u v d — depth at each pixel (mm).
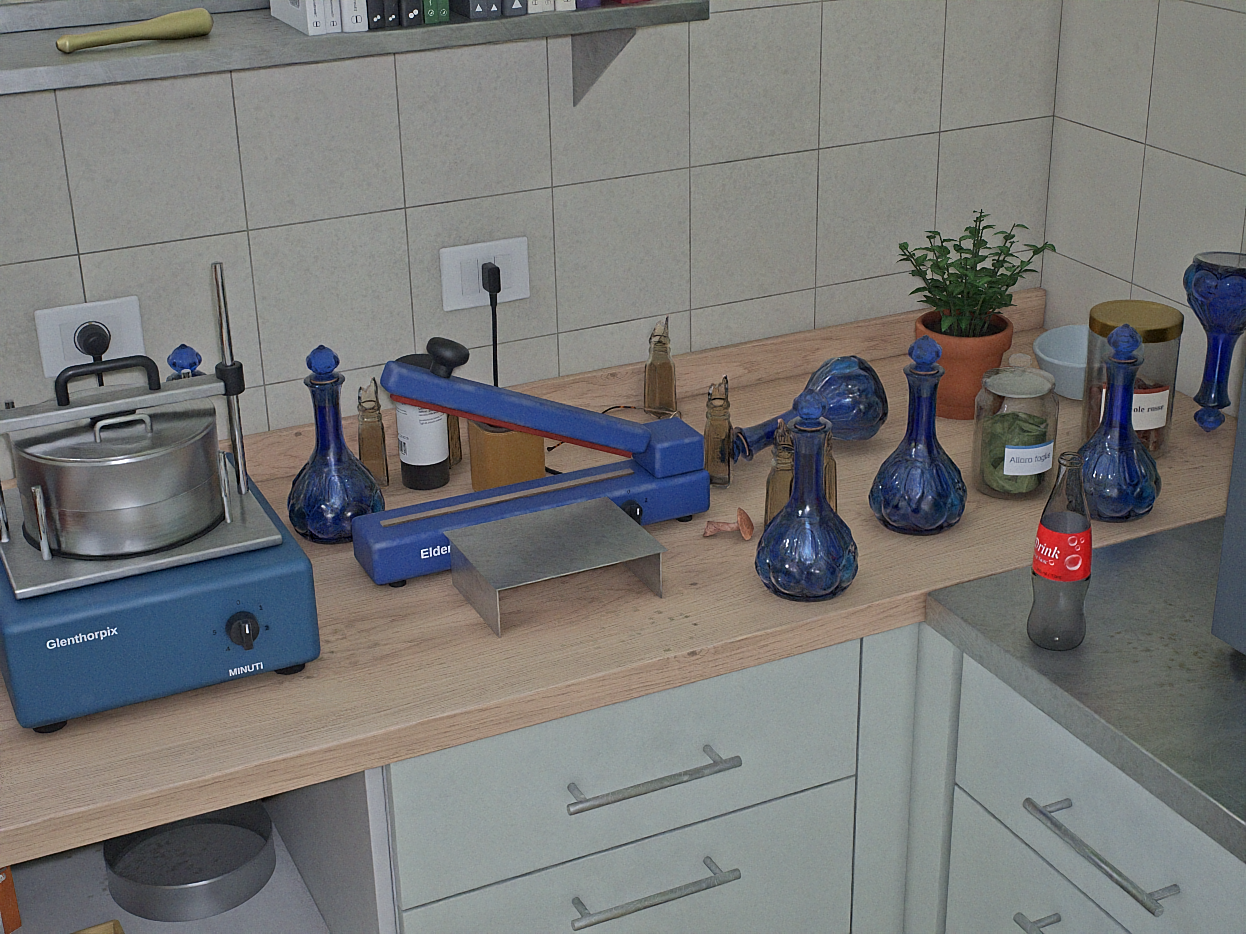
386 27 1965
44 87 1813
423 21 1976
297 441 2290
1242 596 1800
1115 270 2593
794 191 2504
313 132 2177
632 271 2437
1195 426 2395
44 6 1982
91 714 1783
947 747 2031
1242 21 2281
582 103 2317
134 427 1794
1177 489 2215
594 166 2356
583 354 2450
